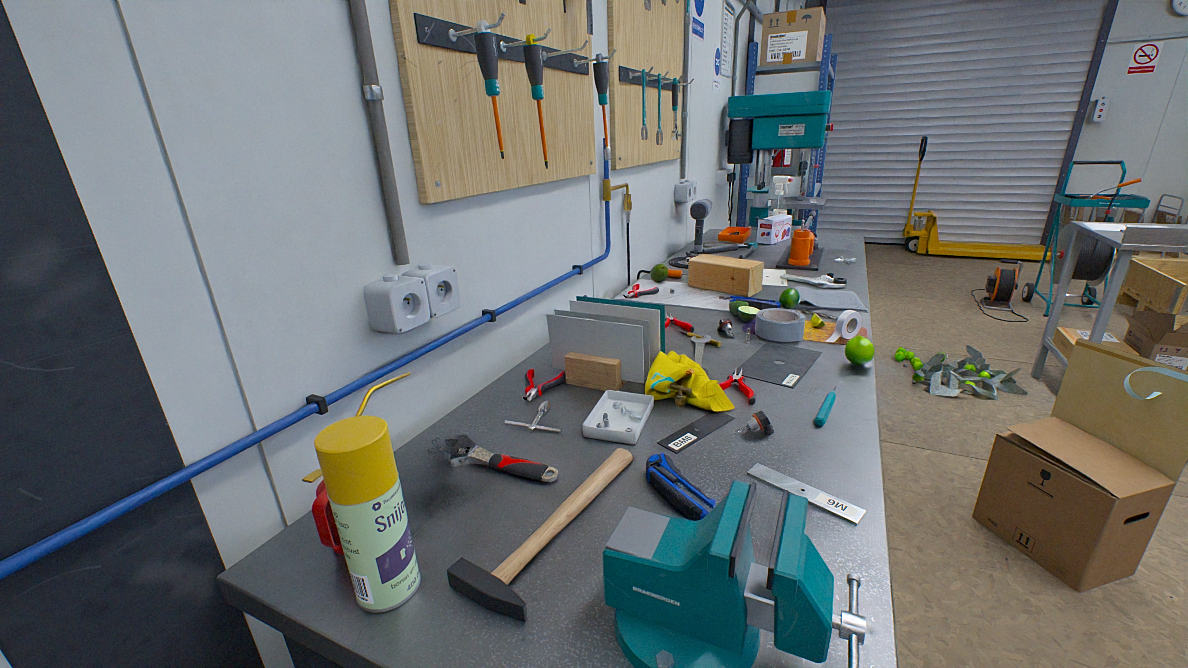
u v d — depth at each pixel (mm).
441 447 806
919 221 5585
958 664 1349
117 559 534
